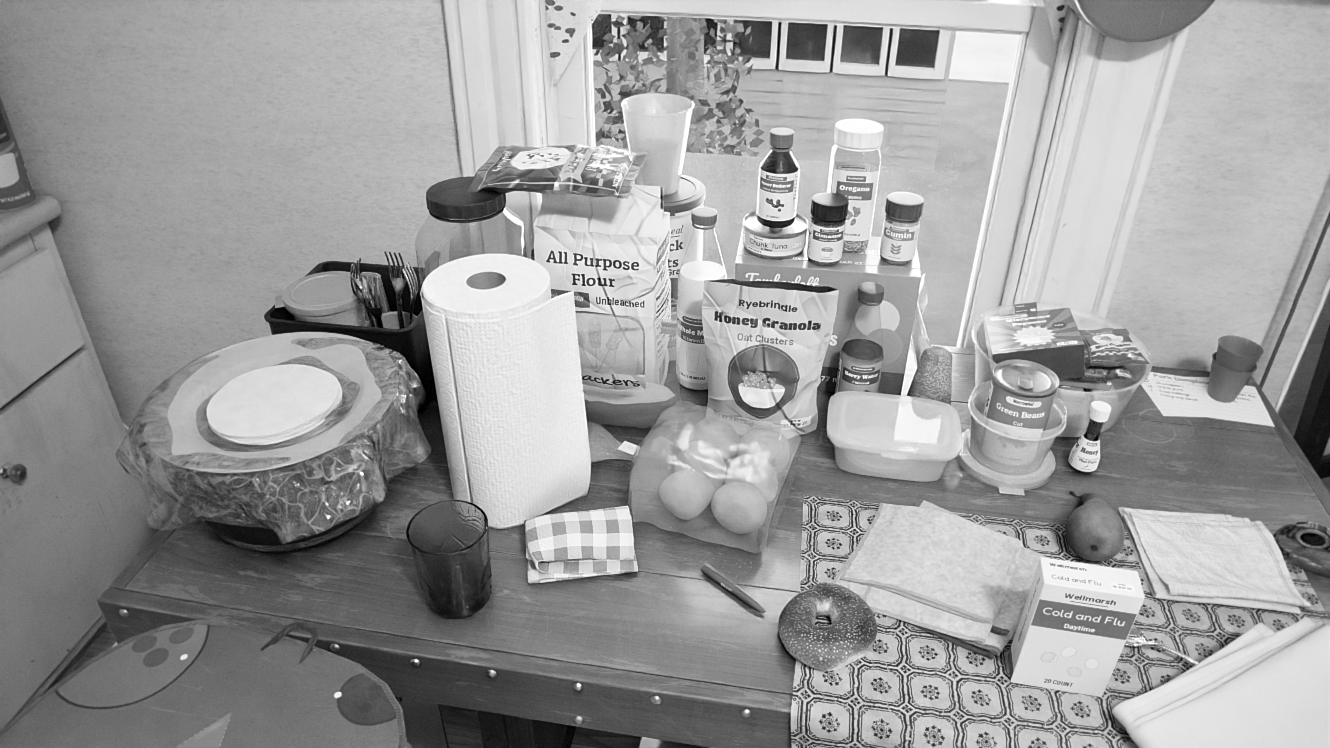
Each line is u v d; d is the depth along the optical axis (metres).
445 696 0.915
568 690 0.875
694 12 1.291
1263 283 1.307
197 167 1.515
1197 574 0.968
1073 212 1.284
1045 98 1.270
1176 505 1.078
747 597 0.942
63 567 1.669
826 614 0.923
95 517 1.742
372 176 1.468
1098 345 1.213
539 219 1.150
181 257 1.622
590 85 1.389
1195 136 1.216
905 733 0.820
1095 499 1.020
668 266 1.256
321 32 1.351
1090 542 0.965
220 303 1.663
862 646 0.869
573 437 1.022
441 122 1.397
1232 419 1.226
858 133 1.128
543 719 0.907
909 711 0.832
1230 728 0.766
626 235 1.123
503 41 1.294
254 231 1.565
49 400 1.602
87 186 1.574
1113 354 1.192
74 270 1.682
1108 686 0.855
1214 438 1.191
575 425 1.018
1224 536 1.018
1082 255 1.318
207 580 0.965
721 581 0.962
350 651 0.903
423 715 1.471
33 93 1.491
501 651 0.892
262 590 0.954
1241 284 1.314
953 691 0.852
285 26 1.355
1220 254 1.296
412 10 1.310
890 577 0.948
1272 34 1.131
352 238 1.538
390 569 0.983
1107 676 0.828
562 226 1.139
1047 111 1.257
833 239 1.158
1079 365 1.178
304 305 1.169
